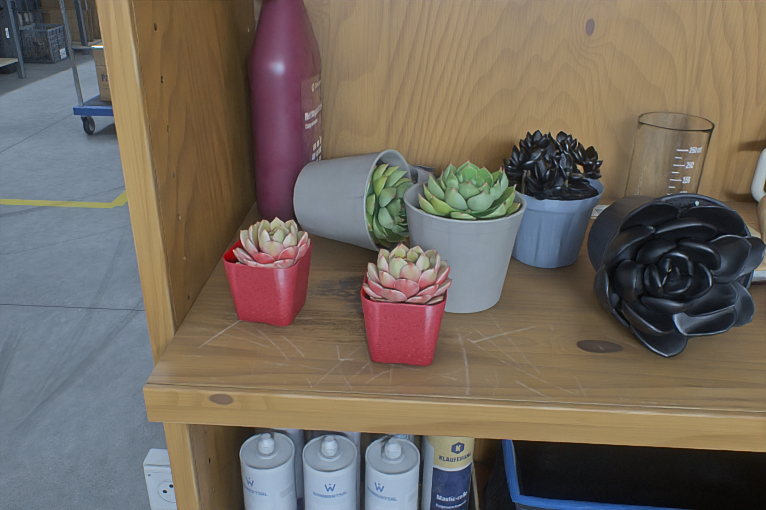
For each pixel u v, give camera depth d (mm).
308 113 612
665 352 446
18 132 3731
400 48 669
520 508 603
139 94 393
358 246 601
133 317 1994
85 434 1533
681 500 810
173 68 445
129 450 1489
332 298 516
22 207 2749
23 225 2586
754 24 642
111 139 3642
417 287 416
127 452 1484
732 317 446
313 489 591
